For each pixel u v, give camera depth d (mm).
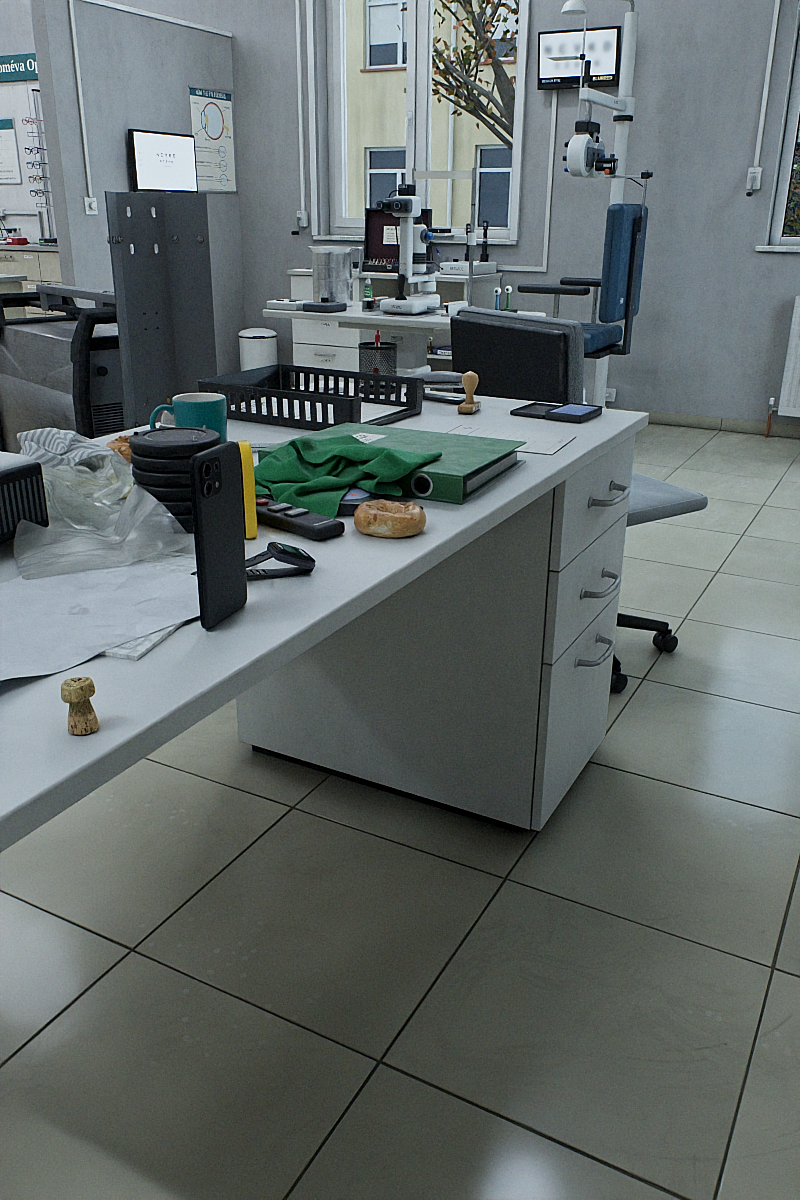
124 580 988
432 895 1689
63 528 1163
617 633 2752
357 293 5595
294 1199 1167
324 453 1333
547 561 1621
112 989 1479
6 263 6957
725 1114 1284
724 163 4929
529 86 5254
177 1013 1436
